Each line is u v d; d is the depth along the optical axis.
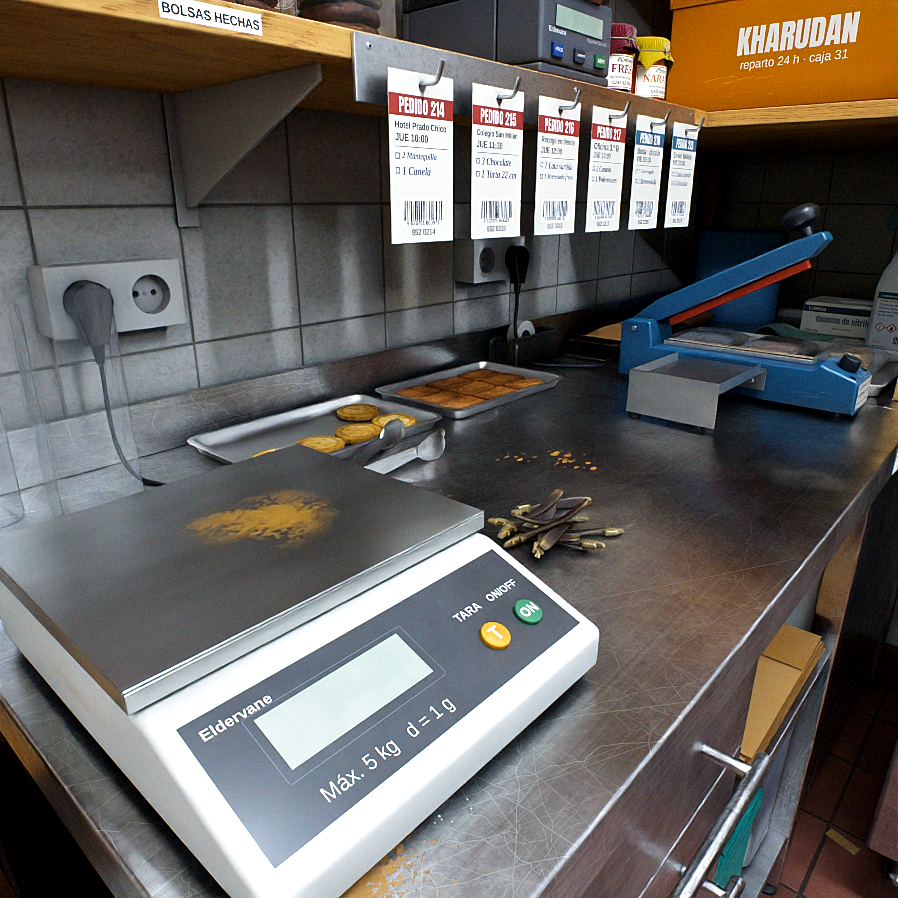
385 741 0.301
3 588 0.389
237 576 0.362
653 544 0.556
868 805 1.386
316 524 0.421
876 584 1.311
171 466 0.722
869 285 1.545
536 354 1.166
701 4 1.044
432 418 0.843
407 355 1.020
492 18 0.755
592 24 0.783
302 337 0.893
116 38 0.454
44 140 0.623
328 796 0.275
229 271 0.793
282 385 0.865
